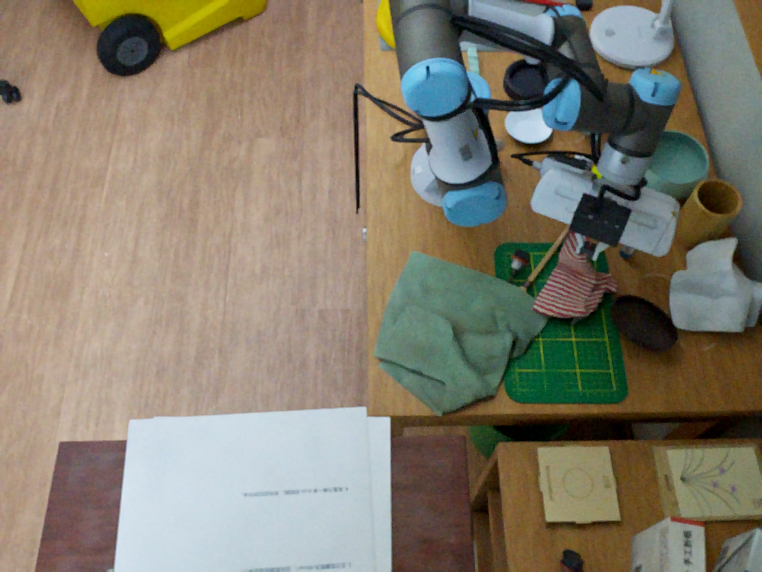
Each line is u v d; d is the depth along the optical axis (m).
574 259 1.088
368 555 0.503
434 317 1.109
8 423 1.807
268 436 0.541
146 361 1.887
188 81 2.340
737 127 1.224
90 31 2.441
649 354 1.096
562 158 1.016
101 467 0.531
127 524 0.511
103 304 1.963
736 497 1.040
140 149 2.210
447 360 1.084
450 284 1.148
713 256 1.108
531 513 1.034
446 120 0.880
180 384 1.858
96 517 0.514
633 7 1.419
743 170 1.206
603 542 1.016
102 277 2.002
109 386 1.854
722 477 1.053
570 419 1.144
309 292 1.986
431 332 1.099
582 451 1.062
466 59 1.376
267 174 2.170
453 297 1.137
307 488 0.524
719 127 1.286
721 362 1.091
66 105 2.289
